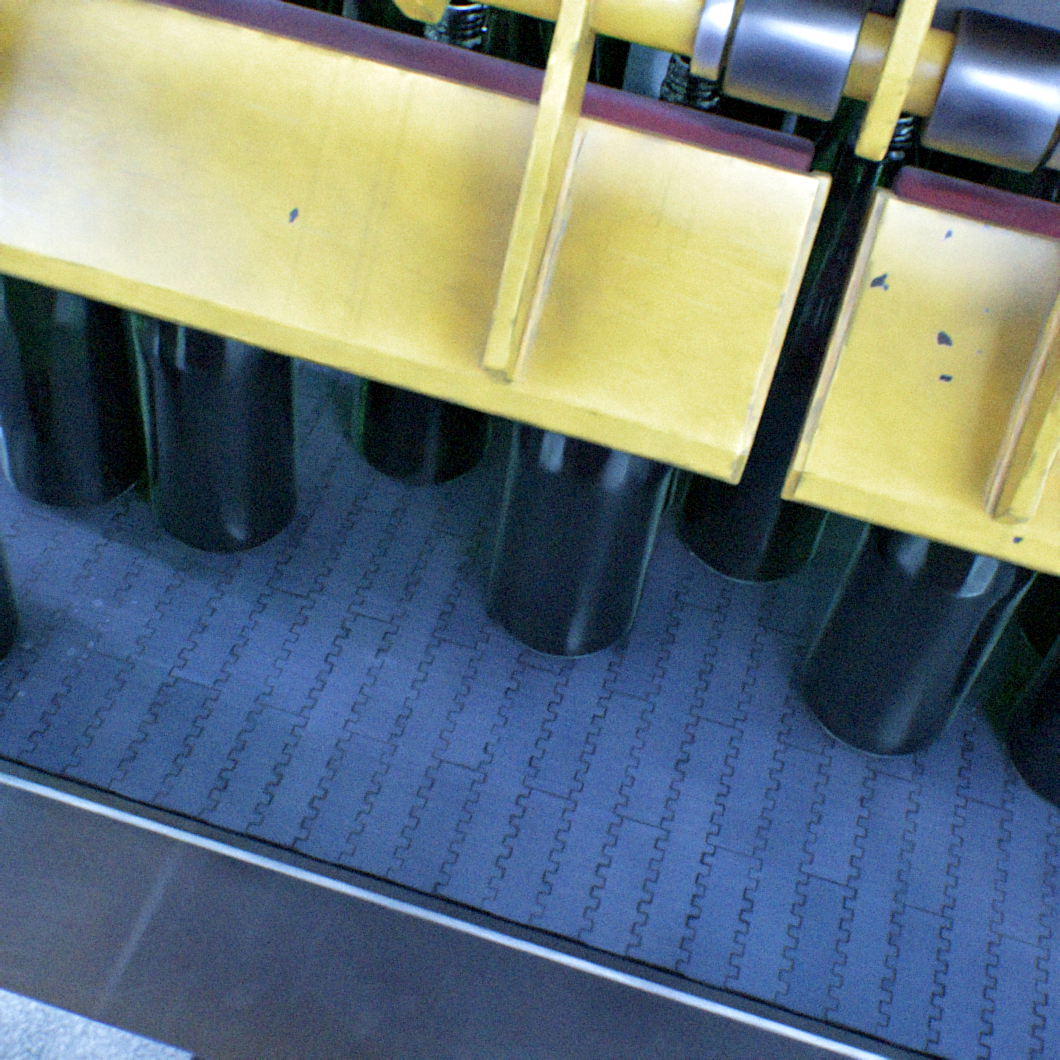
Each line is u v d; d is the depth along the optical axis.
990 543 0.484
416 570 0.923
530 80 0.511
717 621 0.922
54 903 0.767
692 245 0.474
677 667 0.898
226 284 0.501
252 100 0.487
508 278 0.458
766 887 0.813
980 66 0.408
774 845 0.830
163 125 0.493
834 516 0.986
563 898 0.797
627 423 0.490
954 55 0.409
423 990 0.758
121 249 0.505
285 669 0.869
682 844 0.824
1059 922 0.819
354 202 0.489
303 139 0.487
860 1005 0.777
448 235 0.486
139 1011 0.737
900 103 0.412
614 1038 0.753
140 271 0.505
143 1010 0.737
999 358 0.466
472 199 0.482
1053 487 0.472
